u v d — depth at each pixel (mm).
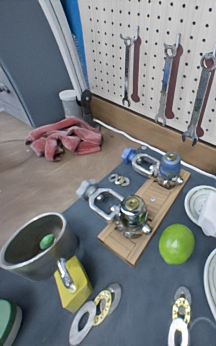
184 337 180
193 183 383
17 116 440
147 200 303
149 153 442
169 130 411
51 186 307
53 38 389
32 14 342
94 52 404
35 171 328
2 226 244
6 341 166
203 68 270
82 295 178
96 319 181
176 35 295
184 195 351
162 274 223
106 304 189
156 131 432
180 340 183
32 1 336
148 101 396
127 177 363
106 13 336
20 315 181
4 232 239
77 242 237
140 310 193
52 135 373
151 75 359
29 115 404
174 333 185
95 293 198
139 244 235
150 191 321
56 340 175
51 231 224
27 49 353
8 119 450
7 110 454
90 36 386
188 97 344
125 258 216
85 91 411
